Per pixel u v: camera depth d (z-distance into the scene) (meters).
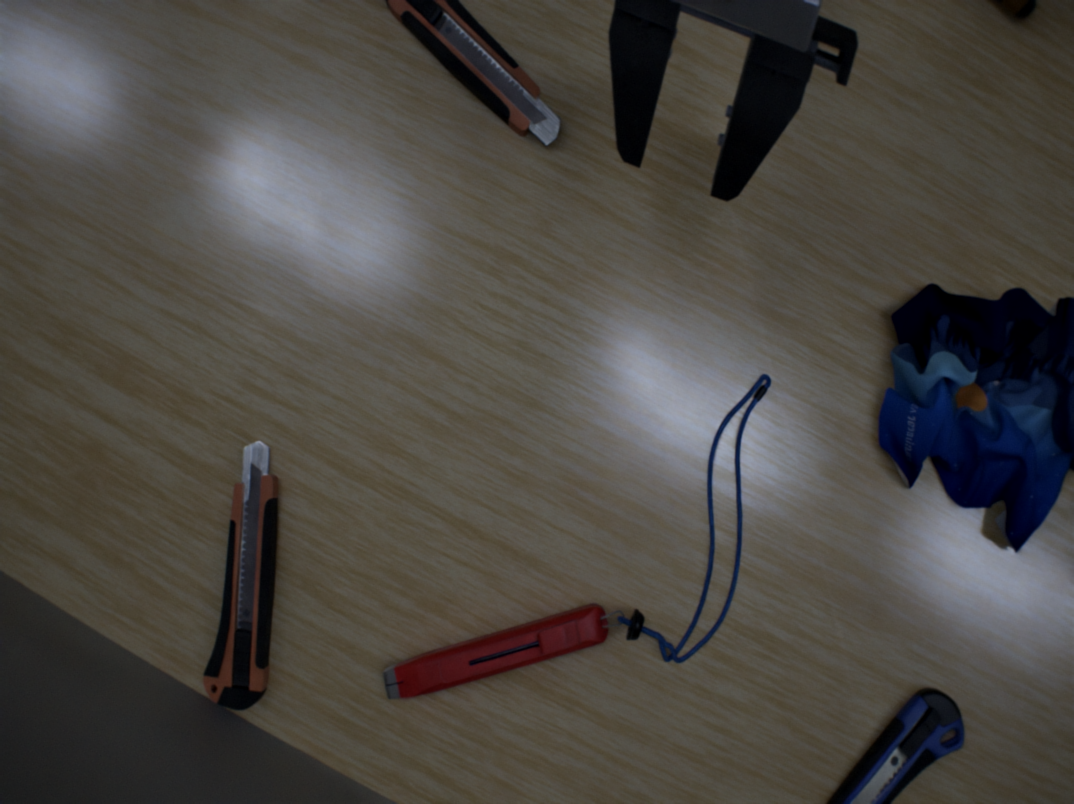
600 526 0.920
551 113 0.917
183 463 0.921
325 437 0.922
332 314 0.925
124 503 0.921
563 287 0.925
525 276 0.925
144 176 0.928
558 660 0.917
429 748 0.915
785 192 0.927
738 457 0.918
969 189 0.927
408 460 0.922
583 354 0.924
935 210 0.927
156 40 0.931
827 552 0.920
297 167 0.928
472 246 0.926
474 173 0.928
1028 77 0.930
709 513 0.917
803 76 0.656
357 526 0.920
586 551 0.920
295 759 0.889
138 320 0.925
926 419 0.884
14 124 0.929
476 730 0.916
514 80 0.918
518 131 0.918
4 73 0.930
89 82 0.930
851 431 0.922
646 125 0.691
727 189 0.697
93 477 0.921
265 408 0.923
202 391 0.923
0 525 0.920
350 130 0.929
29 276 0.926
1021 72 0.930
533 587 0.919
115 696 0.807
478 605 0.919
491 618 0.918
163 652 0.917
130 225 0.927
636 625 0.891
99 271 0.926
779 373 0.923
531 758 0.915
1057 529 0.920
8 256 0.926
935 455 0.893
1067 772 0.914
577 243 0.926
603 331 0.924
